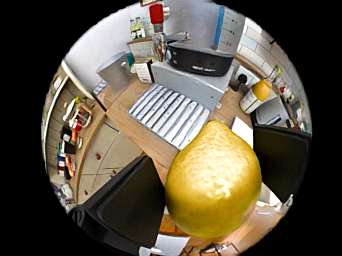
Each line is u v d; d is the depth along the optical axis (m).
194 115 0.294
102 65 0.251
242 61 0.218
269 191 0.089
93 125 0.323
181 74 0.234
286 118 0.117
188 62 0.188
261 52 0.114
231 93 0.361
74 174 0.223
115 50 0.361
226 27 0.050
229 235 0.544
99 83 0.451
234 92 0.364
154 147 0.287
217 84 0.213
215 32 0.076
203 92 0.252
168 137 0.272
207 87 0.224
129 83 0.396
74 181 0.204
